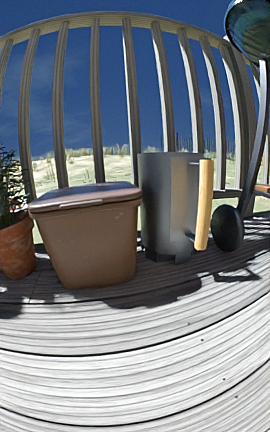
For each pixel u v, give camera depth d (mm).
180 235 346
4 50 204
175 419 80
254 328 183
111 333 227
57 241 270
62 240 271
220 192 598
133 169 514
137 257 442
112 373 157
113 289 331
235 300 257
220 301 265
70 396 113
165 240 379
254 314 211
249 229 545
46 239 267
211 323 225
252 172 331
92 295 317
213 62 389
